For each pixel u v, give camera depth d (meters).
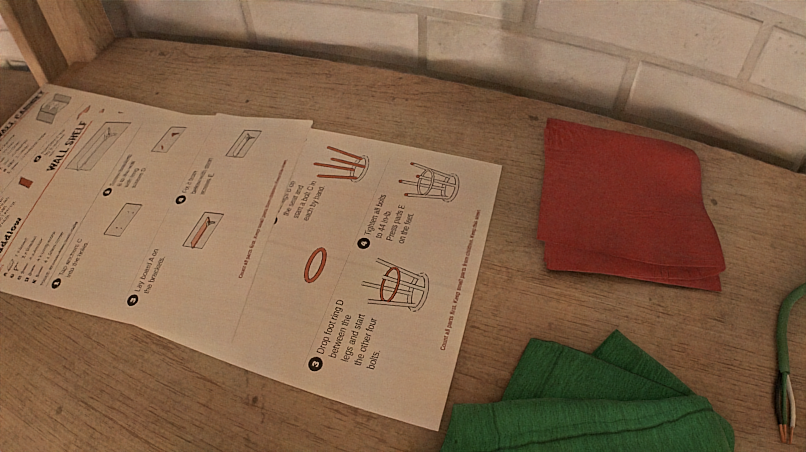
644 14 0.408
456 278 0.341
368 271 0.347
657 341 0.306
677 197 0.370
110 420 0.284
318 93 0.471
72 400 0.292
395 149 0.418
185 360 0.311
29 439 0.273
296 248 0.361
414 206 0.380
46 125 0.471
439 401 0.290
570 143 0.401
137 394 0.296
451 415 0.283
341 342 0.315
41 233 0.377
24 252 0.365
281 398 0.295
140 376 0.303
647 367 0.286
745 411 0.271
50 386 0.297
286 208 0.384
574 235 0.351
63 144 0.447
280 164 0.411
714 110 0.449
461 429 0.262
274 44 0.591
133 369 0.306
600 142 0.398
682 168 0.377
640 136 0.401
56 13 0.521
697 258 0.326
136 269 0.352
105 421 0.284
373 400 0.292
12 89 0.753
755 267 0.335
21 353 0.312
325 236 0.366
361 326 0.322
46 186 0.412
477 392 0.294
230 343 0.315
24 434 0.275
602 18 0.427
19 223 0.386
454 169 0.402
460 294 0.333
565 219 0.360
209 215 0.381
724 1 0.370
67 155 0.436
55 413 0.285
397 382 0.298
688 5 0.384
